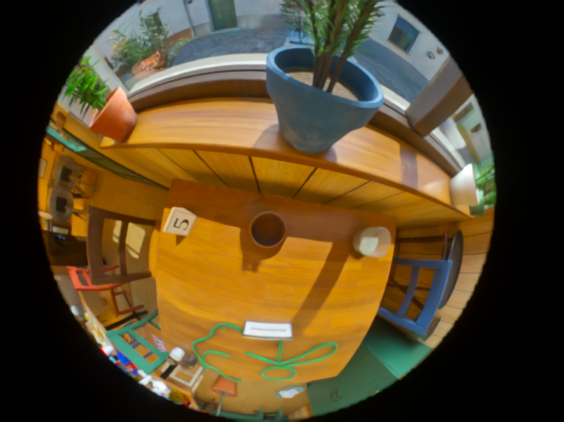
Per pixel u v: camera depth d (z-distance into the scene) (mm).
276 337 206
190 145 172
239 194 337
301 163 174
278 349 225
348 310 251
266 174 323
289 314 260
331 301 264
